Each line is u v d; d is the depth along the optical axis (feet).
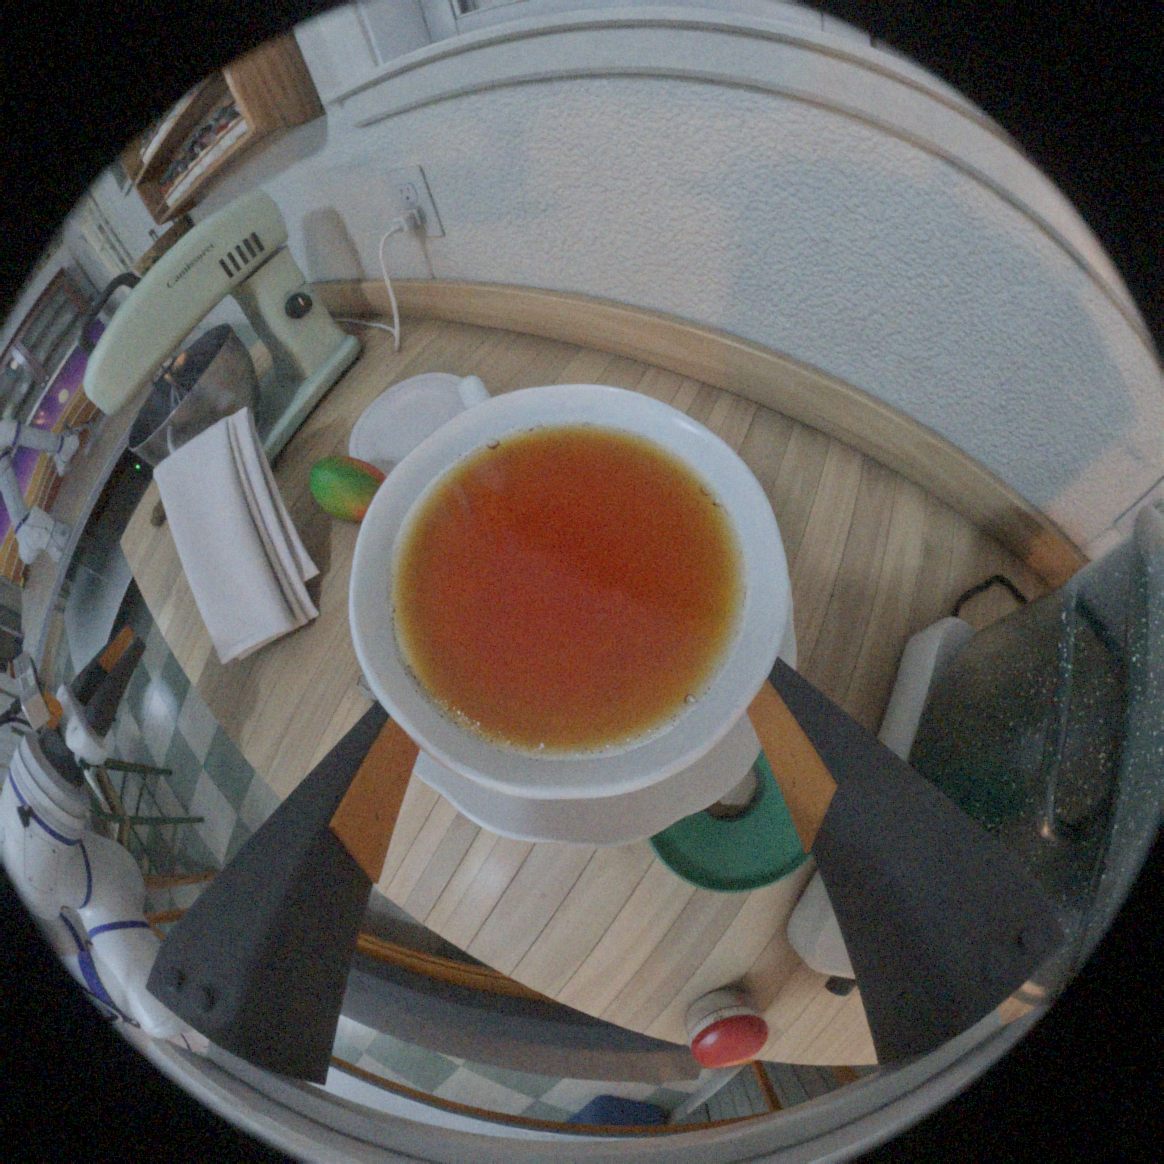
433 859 1.017
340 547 1.388
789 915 0.848
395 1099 0.862
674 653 0.314
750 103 0.456
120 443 3.541
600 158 0.809
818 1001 0.708
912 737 0.770
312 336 1.535
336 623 1.291
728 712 0.268
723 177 0.724
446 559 0.358
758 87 0.394
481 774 0.267
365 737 0.261
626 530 0.353
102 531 5.408
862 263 0.739
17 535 2.178
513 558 0.353
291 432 1.599
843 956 0.608
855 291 0.833
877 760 0.178
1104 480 0.540
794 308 1.017
